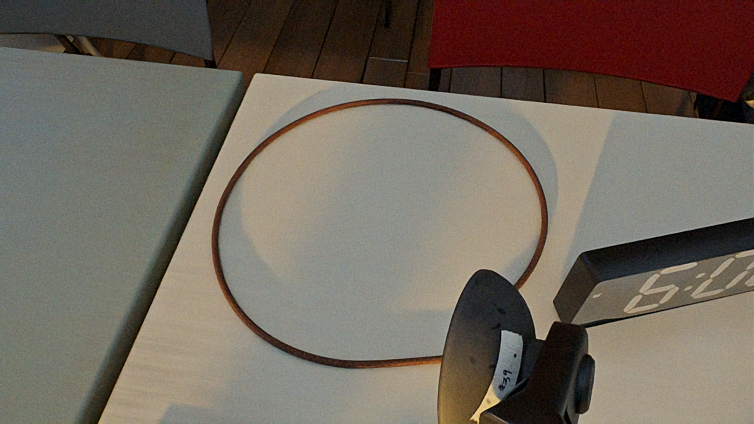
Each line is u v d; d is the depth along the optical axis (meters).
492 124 0.451
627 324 0.342
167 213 0.392
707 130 0.449
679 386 0.319
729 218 0.394
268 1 1.872
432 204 0.399
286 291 0.354
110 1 0.714
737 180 0.416
